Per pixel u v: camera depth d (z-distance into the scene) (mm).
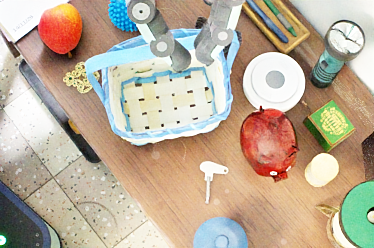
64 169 1884
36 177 1869
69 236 1844
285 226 1104
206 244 1034
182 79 1132
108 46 1139
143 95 1123
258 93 1122
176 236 1081
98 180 1887
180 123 1115
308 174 1109
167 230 1082
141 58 898
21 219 1584
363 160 1143
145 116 1117
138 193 1090
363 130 1155
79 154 1897
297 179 1124
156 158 1106
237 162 1119
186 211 1092
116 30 1147
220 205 1100
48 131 1902
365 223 966
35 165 1877
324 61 1061
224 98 1039
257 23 1166
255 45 1168
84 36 1138
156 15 660
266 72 1132
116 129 990
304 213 1112
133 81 1112
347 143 1147
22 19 1126
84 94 1116
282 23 1169
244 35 1170
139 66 1084
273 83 1128
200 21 1123
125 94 1119
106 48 1138
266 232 1099
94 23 1145
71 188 1874
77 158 1896
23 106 1910
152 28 662
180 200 1095
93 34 1141
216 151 1119
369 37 1066
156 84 1125
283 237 1100
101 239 1854
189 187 1101
